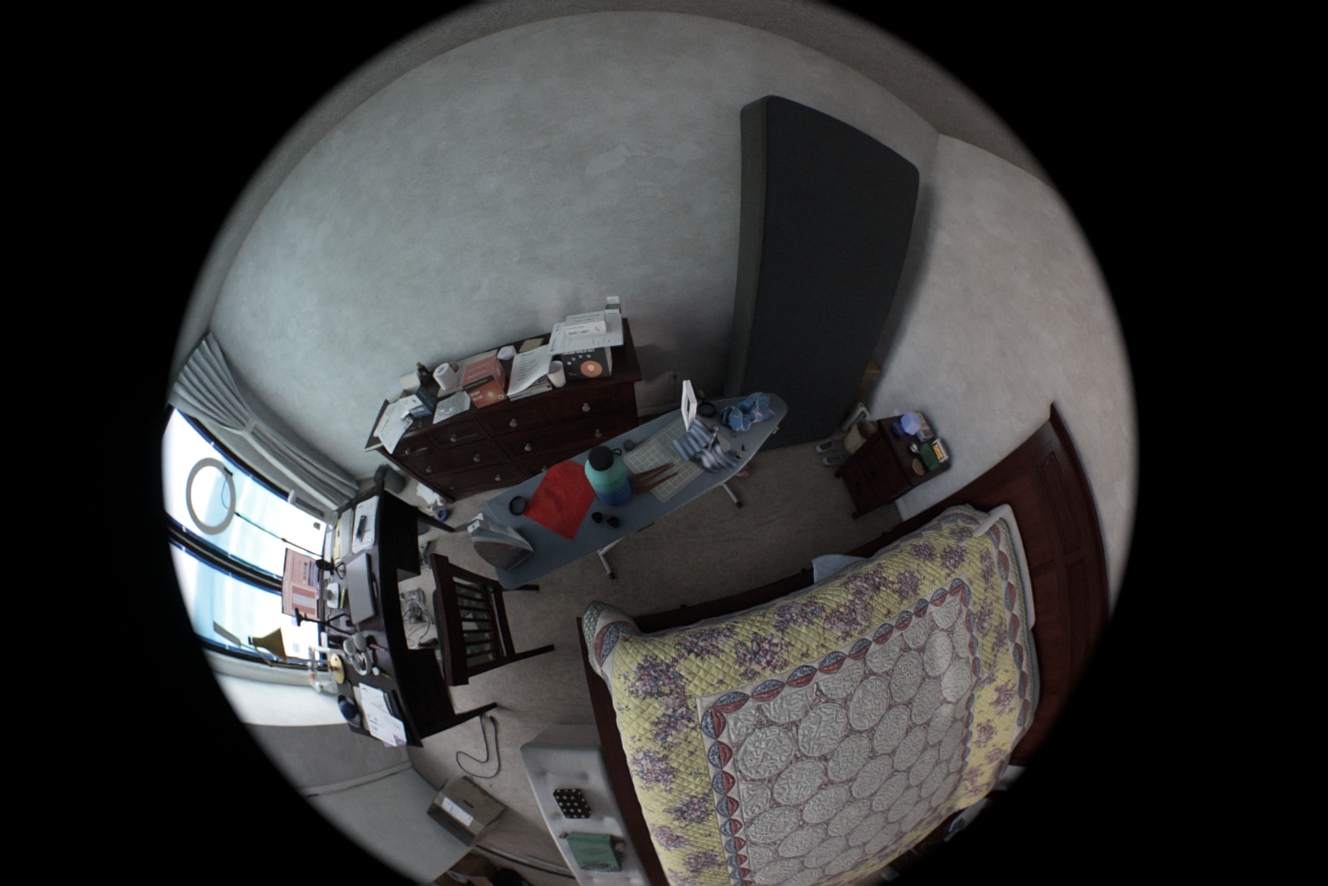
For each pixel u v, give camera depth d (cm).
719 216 90.6
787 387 142.2
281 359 57.2
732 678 59.7
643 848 30.3
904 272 103.0
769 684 57.1
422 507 174.5
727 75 28.7
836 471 173.0
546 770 60.3
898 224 63.5
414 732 42.5
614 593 145.5
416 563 111.3
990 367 64.6
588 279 110.7
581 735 84.5
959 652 40.8
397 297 82.1
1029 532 39.3
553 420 125.3
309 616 43.9
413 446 115.4
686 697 57.5
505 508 92.8
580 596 144.7
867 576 73.3
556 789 53.1
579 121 45.9
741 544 157.0
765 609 80.0
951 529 72.6
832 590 74.3
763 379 135.2
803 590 91.2
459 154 41.9
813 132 39.0
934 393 112.1
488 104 27.5
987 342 62.0
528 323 123.2
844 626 62.5
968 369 80.9
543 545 85.7
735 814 30.9
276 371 58.8
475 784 63.9
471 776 68.3
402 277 75.4
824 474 177.3
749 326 110.6
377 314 83.0
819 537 154.6
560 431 135.1
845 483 163.7
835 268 87.3
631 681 61.4
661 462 100.0
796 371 133.7
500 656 84.9
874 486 135.0
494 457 141.7
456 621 63.7
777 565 148.4
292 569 44.3
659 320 139.3
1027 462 43.2
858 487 151.2
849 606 66.2
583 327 90.7
